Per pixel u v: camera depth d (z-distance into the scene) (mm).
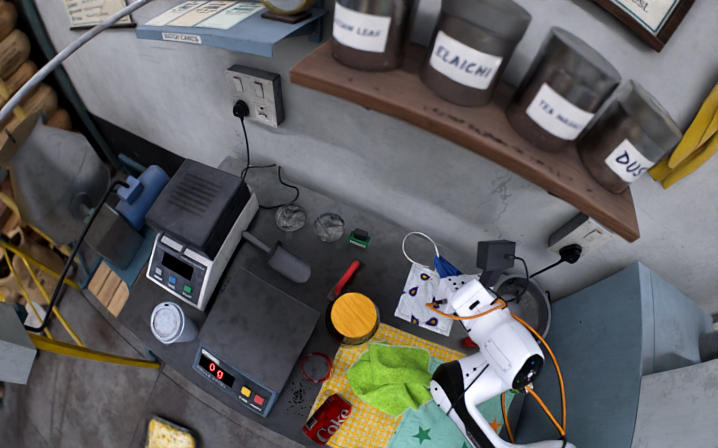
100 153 1623
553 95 245
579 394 483
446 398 414
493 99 338
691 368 235
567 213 542
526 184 535
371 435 534
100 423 822
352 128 601
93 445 731
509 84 374
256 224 735
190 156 1016
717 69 159
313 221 769
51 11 416
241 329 527
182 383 1103
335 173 759
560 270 713
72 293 1108
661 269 511
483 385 418
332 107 569
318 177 804
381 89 301
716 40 132
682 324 417
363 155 660
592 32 254
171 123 855
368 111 546
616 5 197
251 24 321
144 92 744
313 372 486
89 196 675
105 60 642
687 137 252
